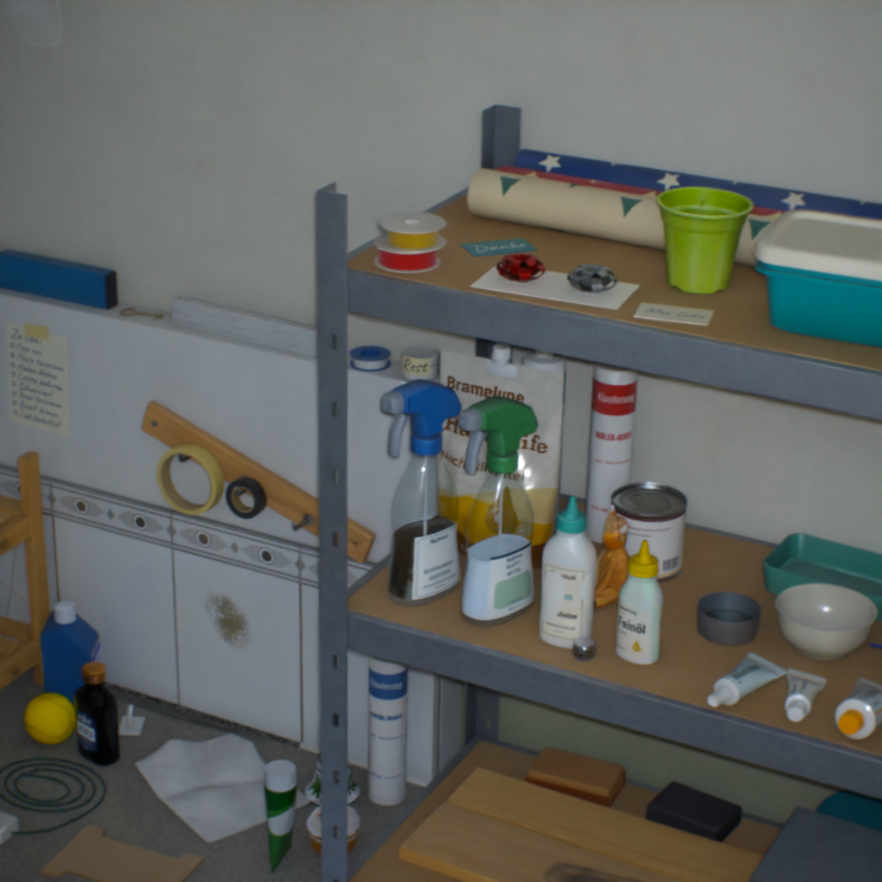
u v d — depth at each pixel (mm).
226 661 2691
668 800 2414
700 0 2109
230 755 2629
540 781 2459
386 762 2531
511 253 2006
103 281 2589
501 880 2272
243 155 2460
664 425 2319
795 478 2264
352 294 1951
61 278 2619
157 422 2584
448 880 2300
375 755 2532
